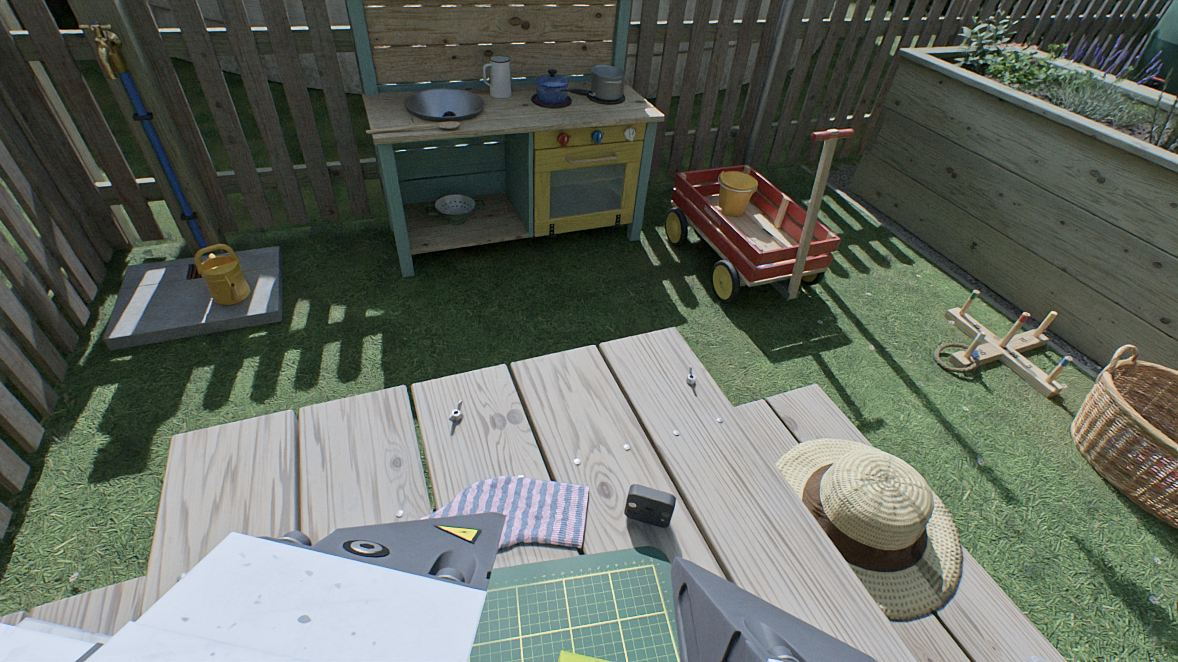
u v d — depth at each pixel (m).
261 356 1.763
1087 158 1.972
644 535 0.647
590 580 0.601
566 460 0.716
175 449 0.682
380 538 0.110
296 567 0.087
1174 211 1.785
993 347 2.038
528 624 0.563
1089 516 1.566
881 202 2.807
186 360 1.726
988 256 2.362
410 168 2.229
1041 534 1.511
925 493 0.923
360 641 0.077
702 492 0.697
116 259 2.061
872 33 2.698
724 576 0.620
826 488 0.956
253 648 0.071
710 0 2.292
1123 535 1.529
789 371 1.905
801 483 1.028
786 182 2.991
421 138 1.783
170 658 0.067
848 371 1.922
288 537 0.096
